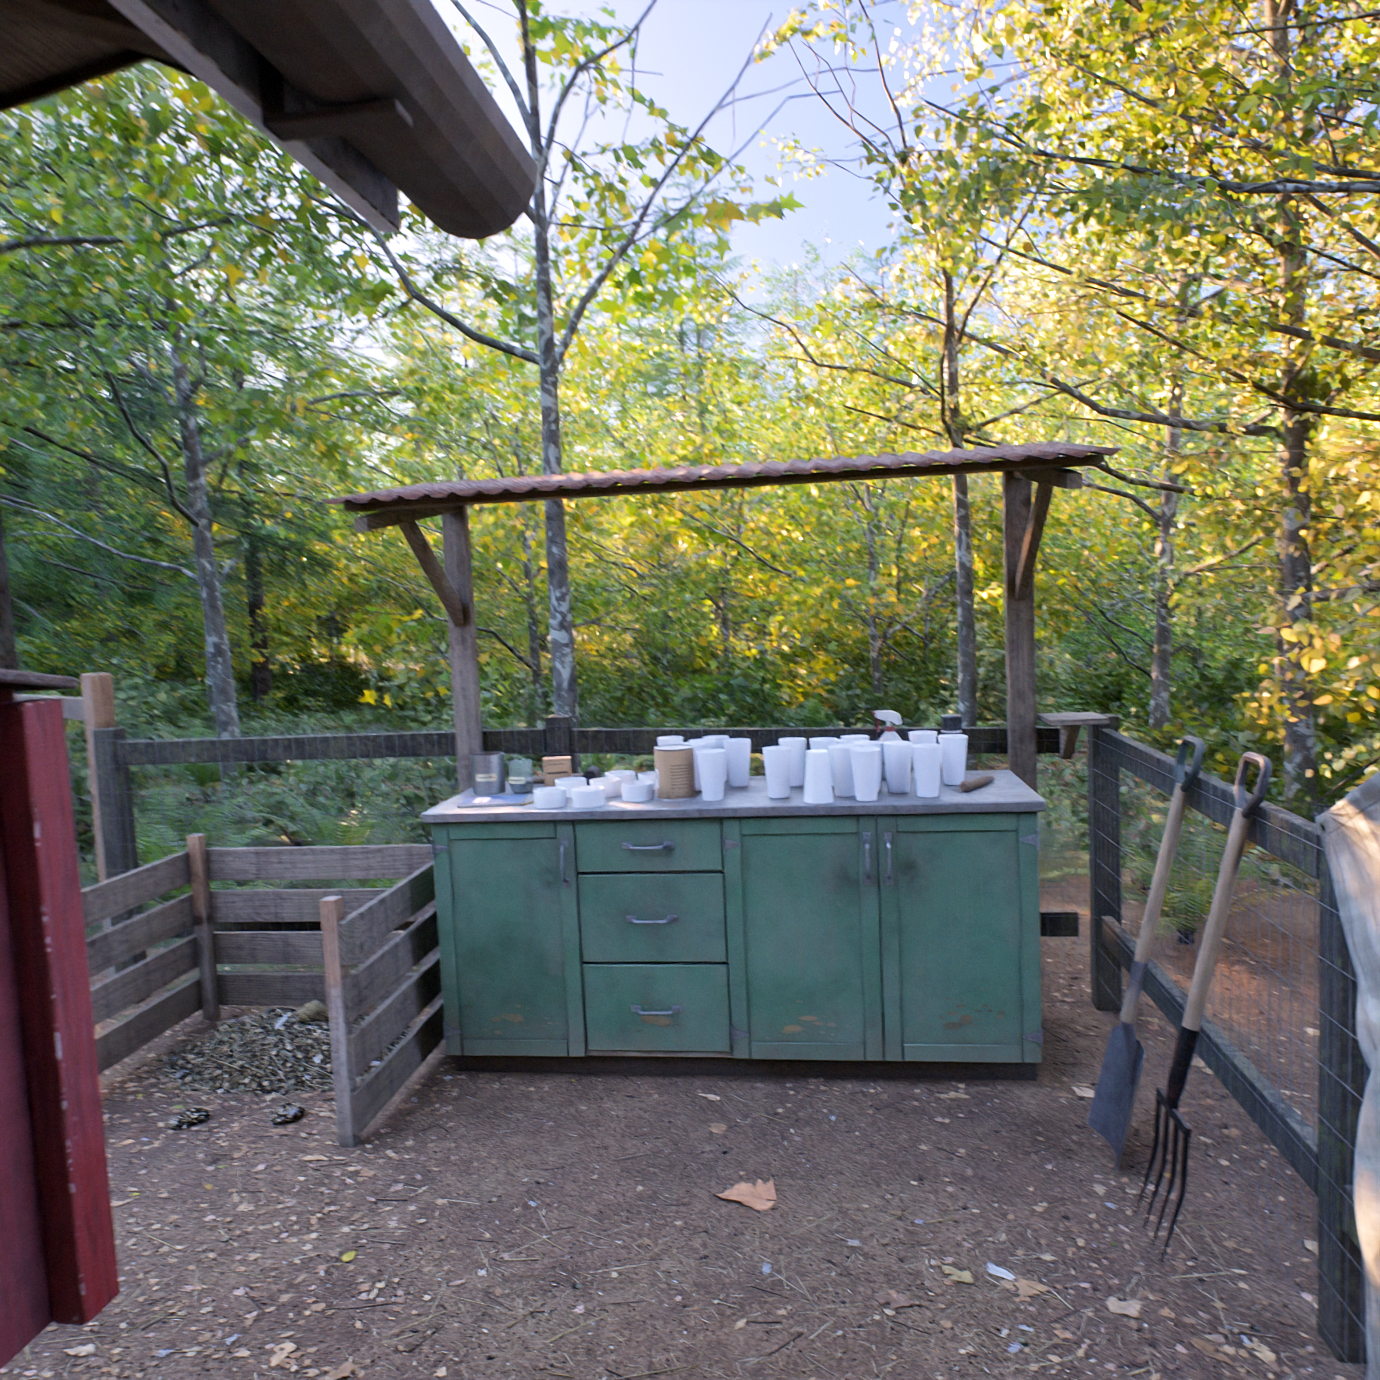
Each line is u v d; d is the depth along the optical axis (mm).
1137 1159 2563
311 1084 3177
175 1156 2799
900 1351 1942
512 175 803
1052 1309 2038
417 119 666
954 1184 2491
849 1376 1885
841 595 9111
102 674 3928
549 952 3100
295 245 4324
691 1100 2978
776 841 2977
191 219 4634
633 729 3628
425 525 11487
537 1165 2663
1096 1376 1858
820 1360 1929
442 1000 3446
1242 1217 2307
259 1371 1967
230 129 4301
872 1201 2436
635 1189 2534
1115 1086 2657
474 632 3627
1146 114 4291
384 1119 2955
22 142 4765
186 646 12040
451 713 5662
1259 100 3595
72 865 875
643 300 6261
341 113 628
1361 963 1719
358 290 4448
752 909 3004
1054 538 10046
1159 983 2820
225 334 5572
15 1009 851
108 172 4037
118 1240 2415
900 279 6457
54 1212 867
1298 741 5577
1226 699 10594
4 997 840
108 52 882
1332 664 9340
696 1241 2310
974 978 2935
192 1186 2642
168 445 11507
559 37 5039
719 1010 3045
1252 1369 1857
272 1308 2148
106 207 3926
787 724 9656
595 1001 3094
